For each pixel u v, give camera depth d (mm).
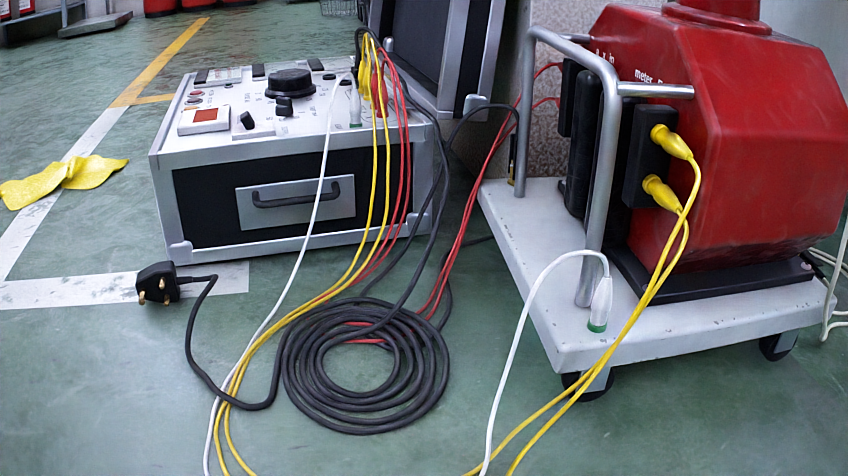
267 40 2321
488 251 778
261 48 2151
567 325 466
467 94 722
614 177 511
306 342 601
